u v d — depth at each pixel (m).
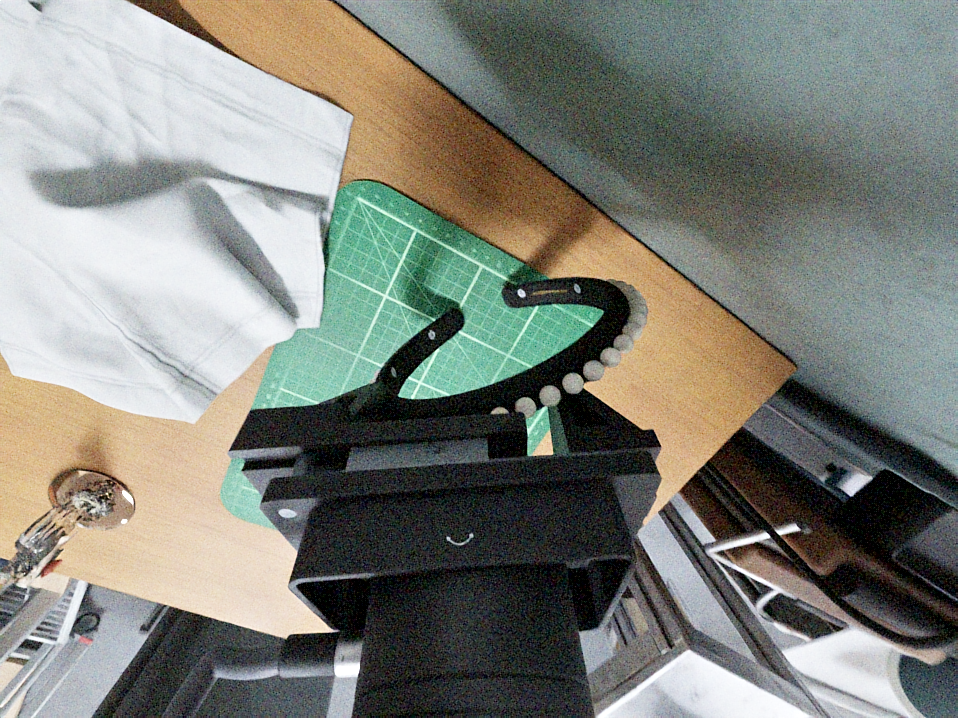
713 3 0.069
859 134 0.075
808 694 0.661
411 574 0.095
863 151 0.078
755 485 0.405
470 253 0.271
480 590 0.090
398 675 0.081
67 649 1.576
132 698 0.852
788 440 1.512
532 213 0.267
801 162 0.093
